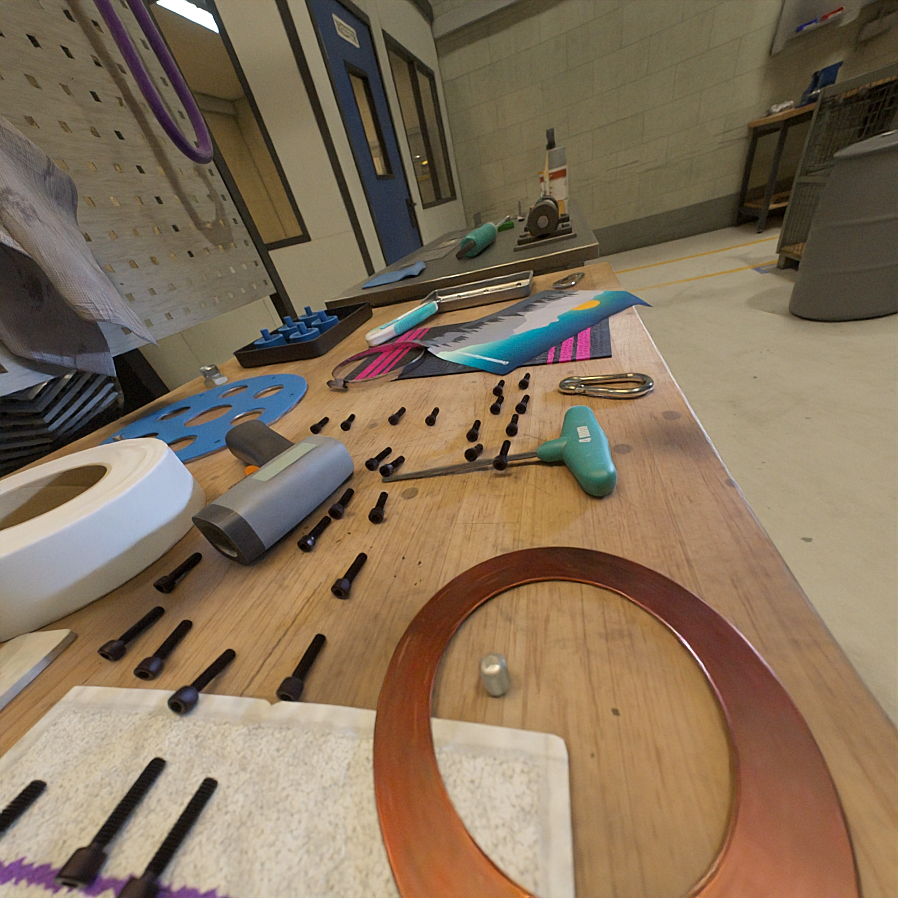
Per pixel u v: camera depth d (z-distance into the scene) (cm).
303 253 256.3
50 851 15.3
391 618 20.0
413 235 324.7
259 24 200.6
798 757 12.7
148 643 22.4
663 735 13.8
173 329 66.6
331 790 14.3
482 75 431.3
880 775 12.4
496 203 491.2
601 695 15.1
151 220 65.4
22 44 54.6
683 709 14.3
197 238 72.6
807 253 218.0
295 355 66.6
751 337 225.3
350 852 12.9
